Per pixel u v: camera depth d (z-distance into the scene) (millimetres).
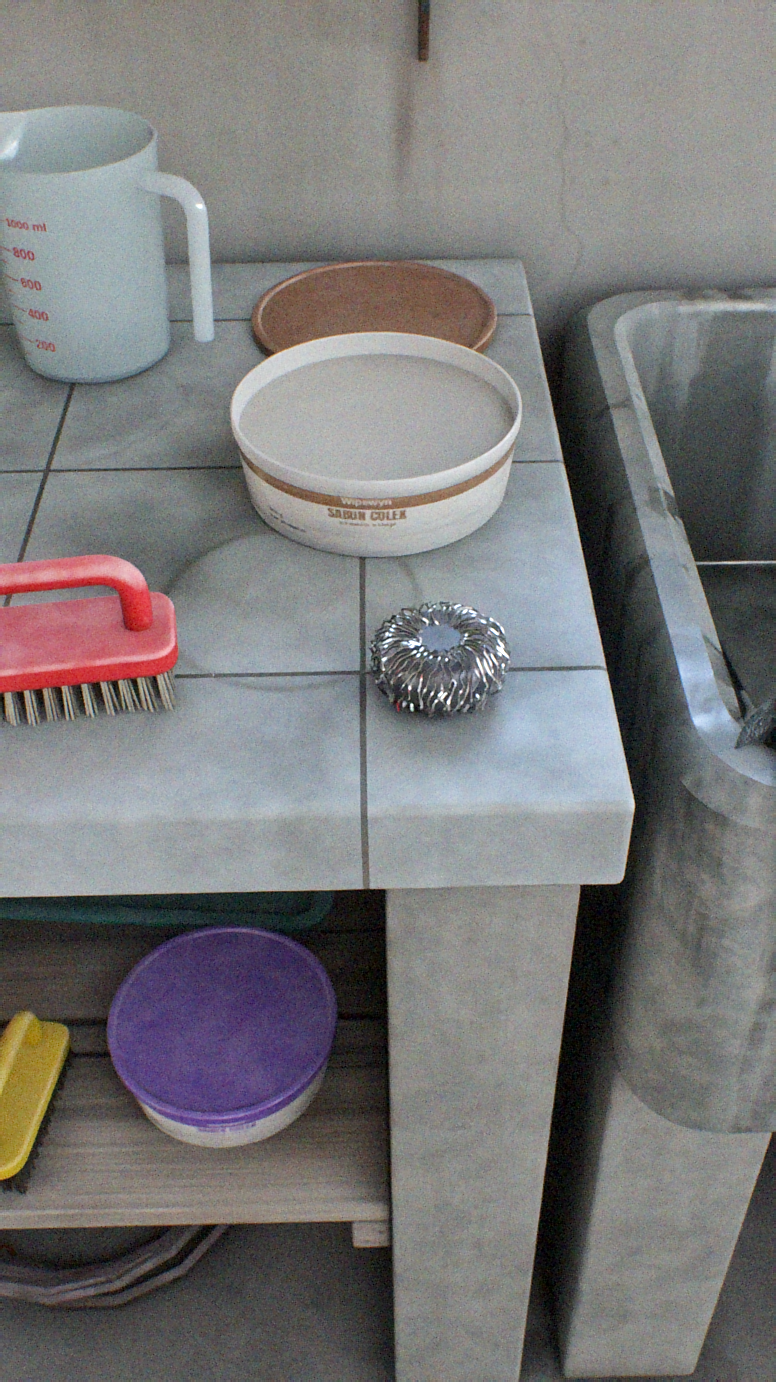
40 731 698
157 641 687
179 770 676
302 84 1023
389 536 791
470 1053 879
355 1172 1048
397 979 825
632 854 837
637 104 1038
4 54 1005
